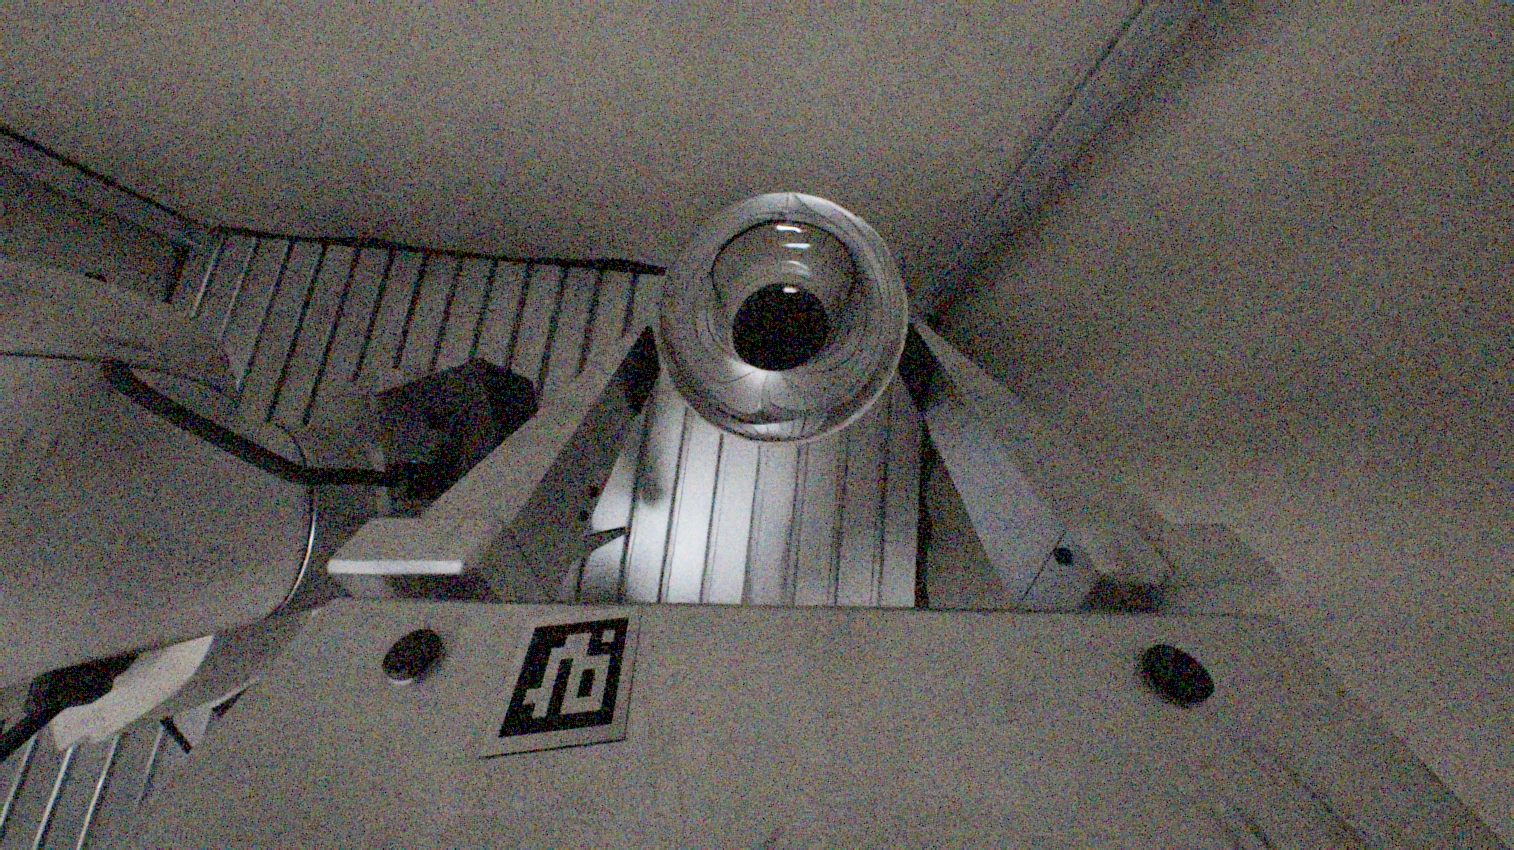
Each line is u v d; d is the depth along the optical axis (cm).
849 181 31.8
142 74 30.3
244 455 10.7
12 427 10.5
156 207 47.2
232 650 32.7
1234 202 16.2
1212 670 5.0
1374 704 10.9
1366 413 11.7
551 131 31.4
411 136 32.5
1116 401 20.9
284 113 31.7
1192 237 17.8
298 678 5.3
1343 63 13.3
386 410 15.9
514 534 8.1
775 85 25.9
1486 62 10.5
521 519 8.3
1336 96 13.4
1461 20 11.0
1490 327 10.0
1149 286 19.5
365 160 35.6
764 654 5.4
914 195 32.7
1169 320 17.7
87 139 37.6
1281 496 13.2
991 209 30.2
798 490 44.2
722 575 41.7
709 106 27.4
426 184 37.7
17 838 39.2
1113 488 8.2
